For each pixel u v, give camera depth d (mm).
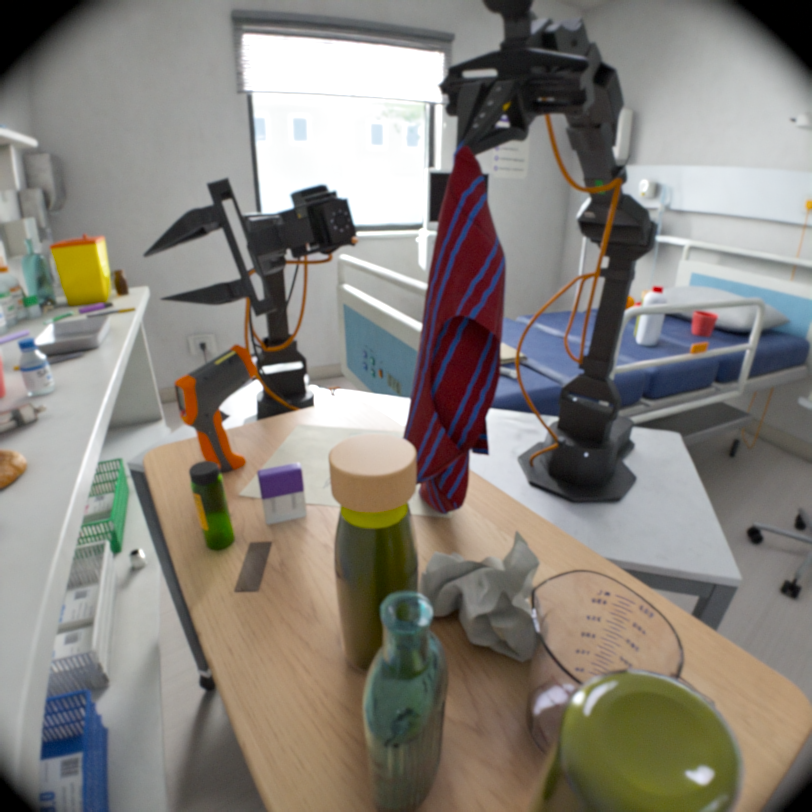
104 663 882
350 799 289
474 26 2749
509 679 373
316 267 3016
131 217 2459
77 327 1174
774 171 2123
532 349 1759
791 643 1314
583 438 822
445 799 289
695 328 1992
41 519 478
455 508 519
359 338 1721
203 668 1173
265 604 443
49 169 1967
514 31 385
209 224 480
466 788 296
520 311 3844
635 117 2870
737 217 2432
